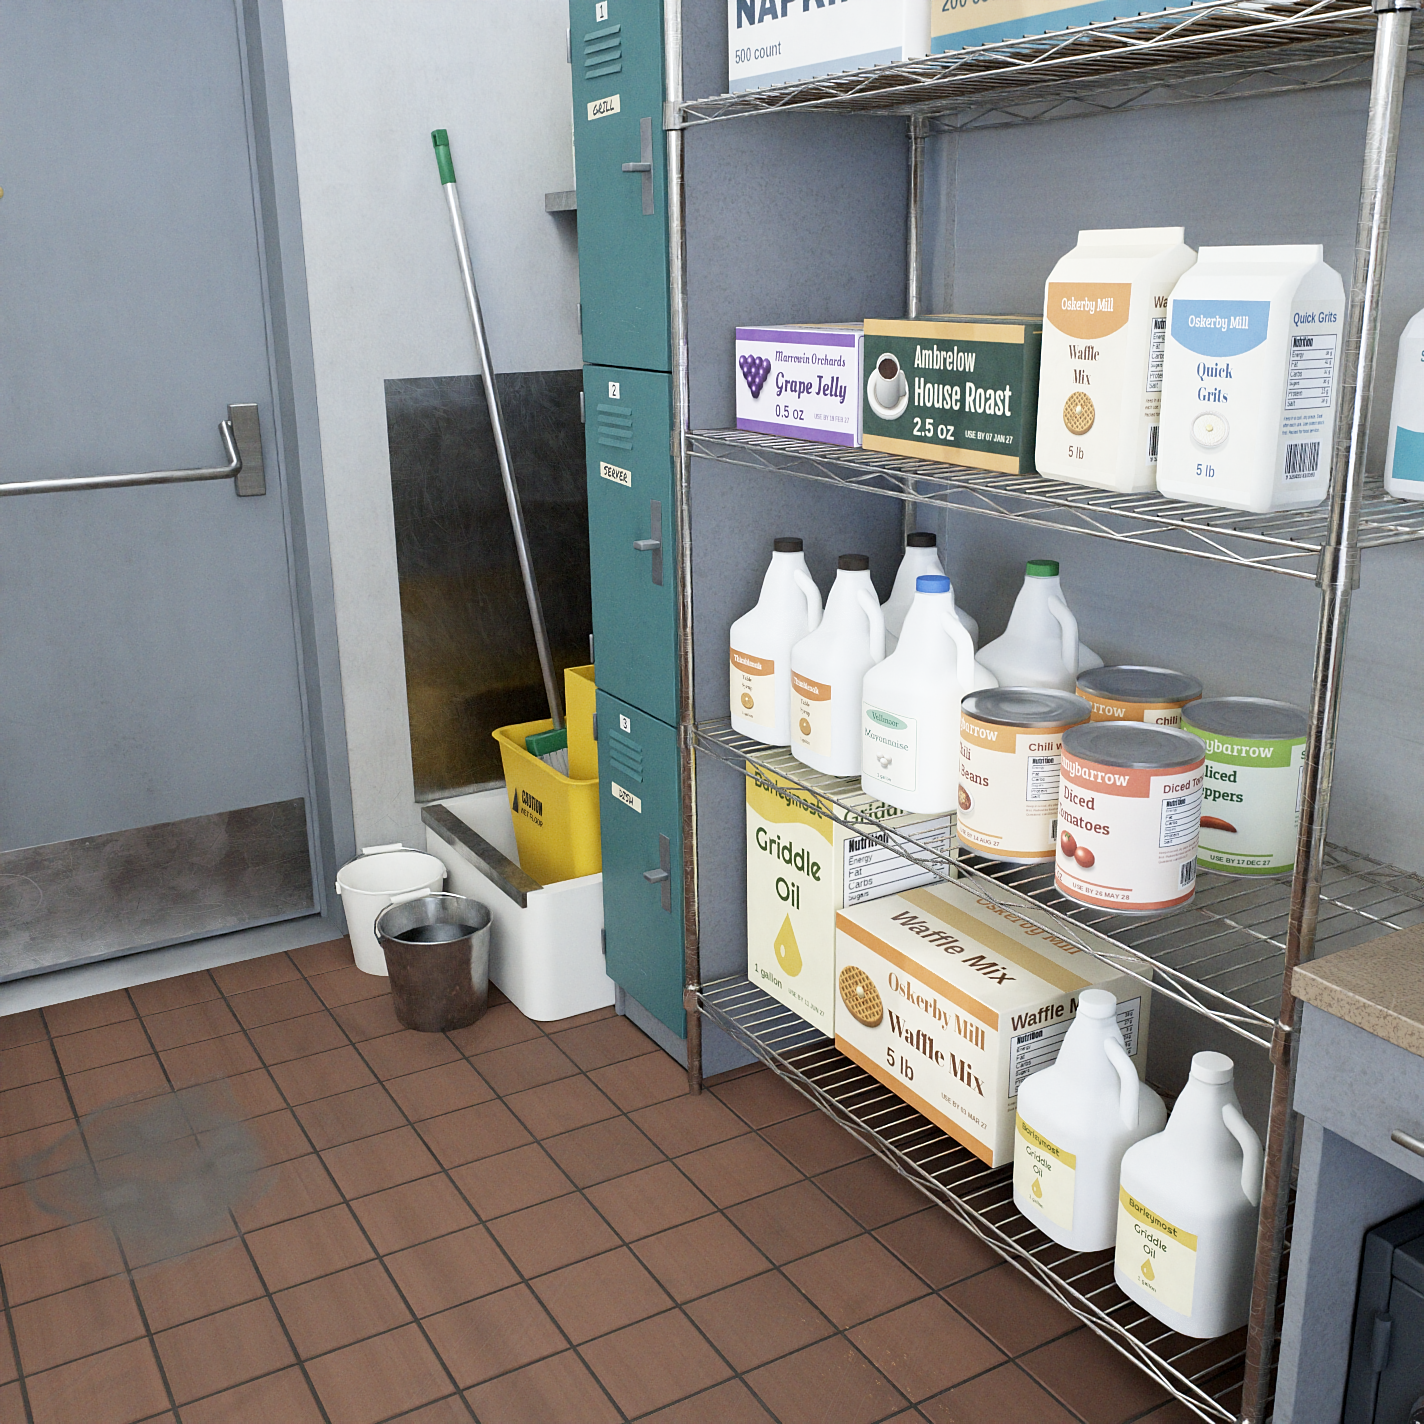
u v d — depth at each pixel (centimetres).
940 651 198.5
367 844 321.7
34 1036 282.7
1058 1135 182.7
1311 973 134.8
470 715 326.3
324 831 323.0
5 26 264.3
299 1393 192.0
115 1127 252.2
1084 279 163.0
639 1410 188.2
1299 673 194.4
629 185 230.2
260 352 298.7
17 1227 226.2
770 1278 212.4
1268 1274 150.4
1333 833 193.6
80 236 277.9
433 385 305.2
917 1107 215.9
